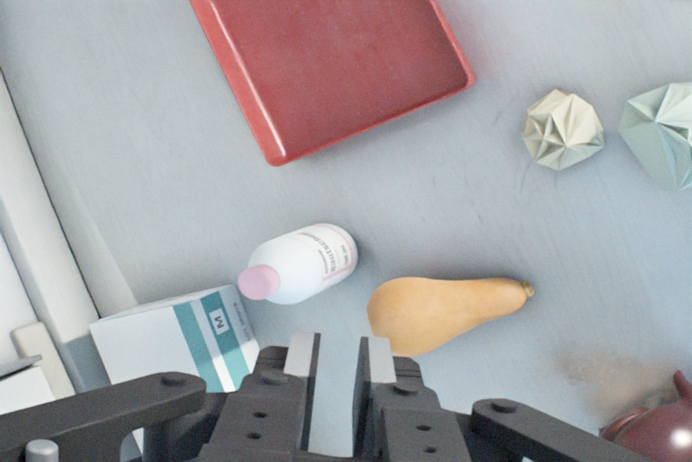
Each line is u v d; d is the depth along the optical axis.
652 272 0.625
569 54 0.617
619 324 0.642
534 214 0.652
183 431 0.159
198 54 0.737
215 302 0.734
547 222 0.649
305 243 0.653
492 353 0.687
